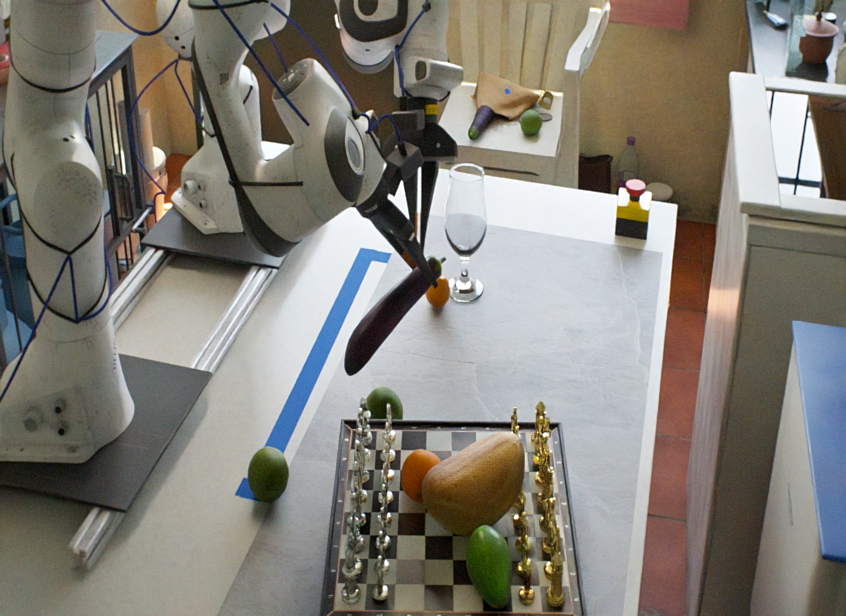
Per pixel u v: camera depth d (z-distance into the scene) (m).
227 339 1.874
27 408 1.576
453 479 1.394
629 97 3.907
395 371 1.832
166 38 1.941
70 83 1.427
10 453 1.583
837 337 1.779
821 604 1.450
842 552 1.405
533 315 1.968
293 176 1.417
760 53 2.789
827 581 1.432
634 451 1.684
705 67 3.806
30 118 1.470
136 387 1.723
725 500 2.178
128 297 1.940
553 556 1.368
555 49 3.580
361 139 1.477
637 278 2.071
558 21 3.568
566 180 3.240
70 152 1.411
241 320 1.920
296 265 2.089
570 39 3.567
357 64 1.779
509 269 2.088
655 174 4.000
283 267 2.083
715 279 2.521
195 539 1.526
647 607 2.595
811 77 2.673
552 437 1.595
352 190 1.428
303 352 1.872
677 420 3.140
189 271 2.066
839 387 1.676
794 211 1.935
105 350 1.590
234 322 1.886
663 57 3.824
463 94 3.564
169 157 4.370
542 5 3.573
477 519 1.393
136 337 1.898
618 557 1.511
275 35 4.118
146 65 4.114
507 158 3.257
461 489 1.388
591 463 1.661
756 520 2.181
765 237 1.942
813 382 1.684
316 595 1.448
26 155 1.423
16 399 1.573
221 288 2.023
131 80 2.975
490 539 1.346
